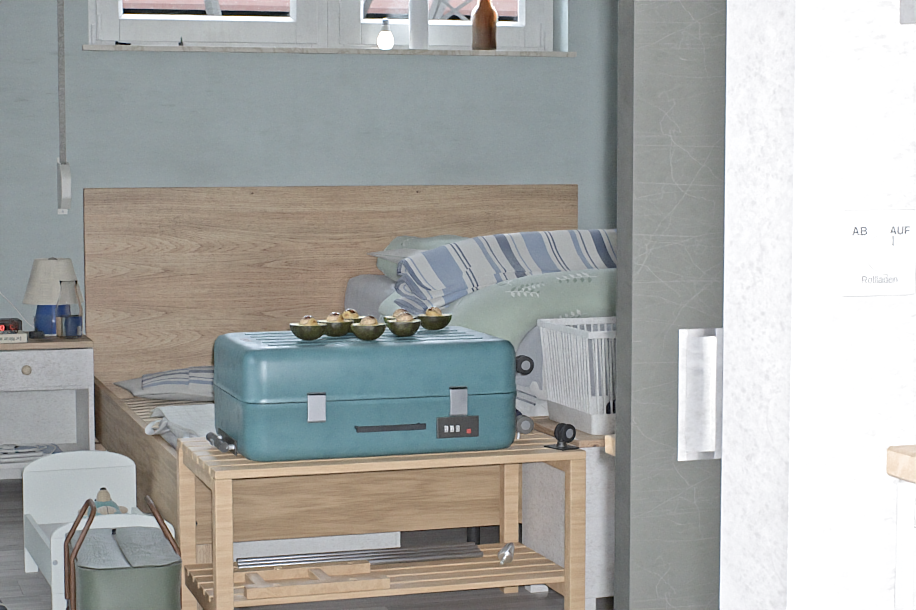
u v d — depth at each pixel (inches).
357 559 184.60
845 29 67.81
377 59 273.45
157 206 263.66
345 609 188.72
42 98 259.07
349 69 272.28
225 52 266.46
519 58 280.22
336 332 177.10
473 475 196.09
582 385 184.71
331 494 191.46
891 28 68.39
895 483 69.99
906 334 69.62
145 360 264.89
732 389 72.77
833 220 68.28
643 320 73.57
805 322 68.26
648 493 74.24
